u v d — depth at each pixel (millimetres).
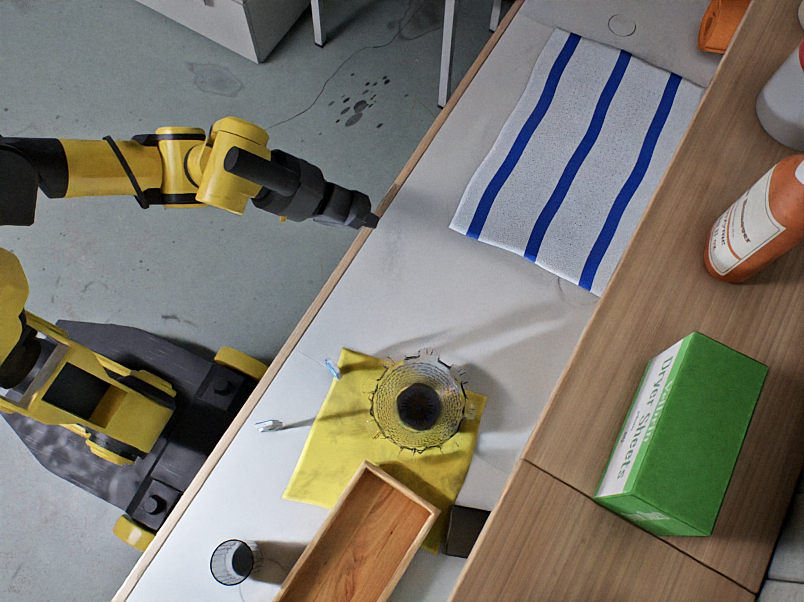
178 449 1854
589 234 1333
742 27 865
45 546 1936
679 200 775
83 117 2429
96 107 2446
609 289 734
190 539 1119
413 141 2440
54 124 2415
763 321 727
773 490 666
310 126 2448
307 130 2442
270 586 1098
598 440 677
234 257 2262
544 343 1256
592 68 1471
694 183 783
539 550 640
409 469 1168
